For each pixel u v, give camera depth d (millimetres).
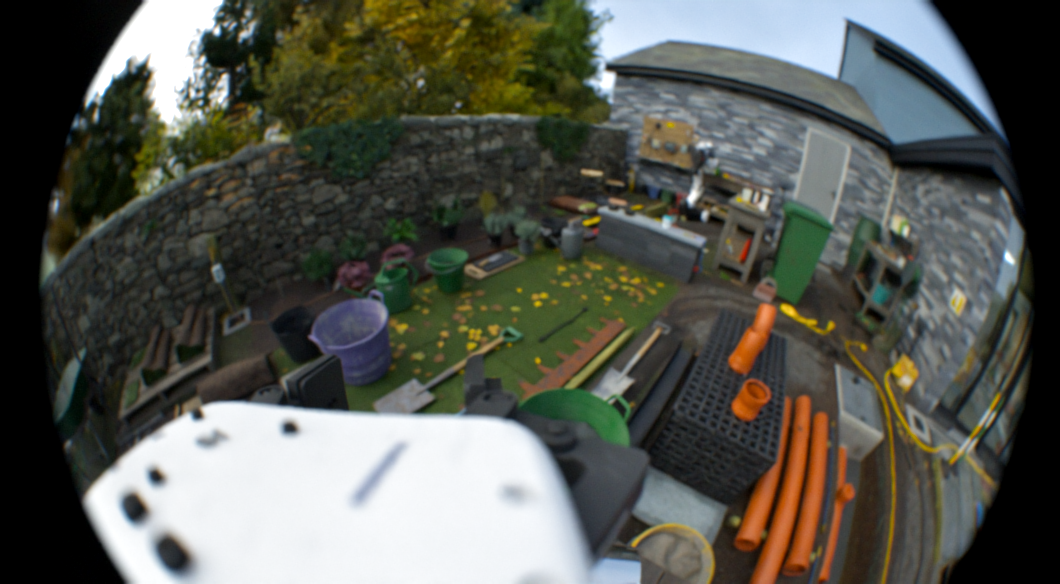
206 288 1706
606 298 2519
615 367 1788
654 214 4725
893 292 2399
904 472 815
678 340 2113
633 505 64
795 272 2547
